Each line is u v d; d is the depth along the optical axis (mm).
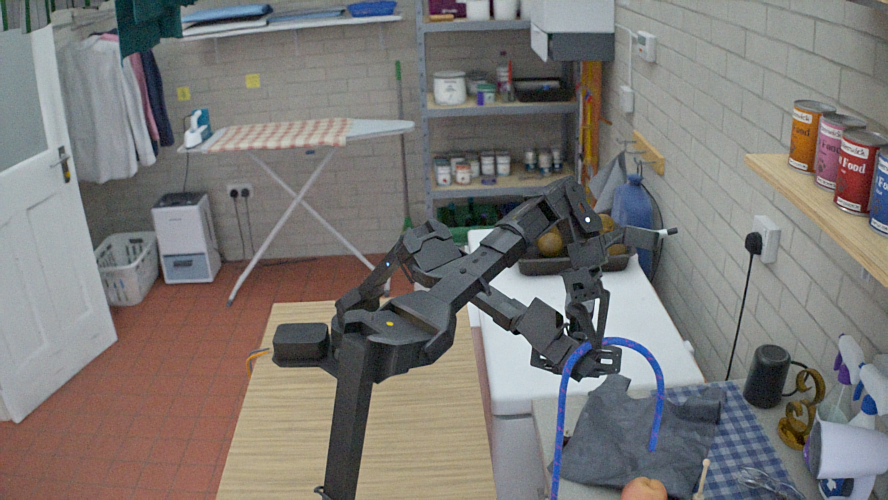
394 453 1199
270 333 1581
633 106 2595
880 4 882
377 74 3695
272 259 4118
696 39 1866
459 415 1291
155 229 3707
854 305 1136
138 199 3950
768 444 1181
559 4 2699
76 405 2795
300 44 3609
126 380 2986
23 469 2372
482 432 1242
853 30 1055
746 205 1633
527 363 1584
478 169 3697
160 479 2390
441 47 3642
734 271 1730
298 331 1483
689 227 2068
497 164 3698
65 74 3013
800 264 1357
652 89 2337
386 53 3648
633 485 1035
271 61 3642
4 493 2228
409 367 770
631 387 1481
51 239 2815
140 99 3077
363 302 1410
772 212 1486
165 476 2407
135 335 3353
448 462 1172
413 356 769
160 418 2735
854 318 1135
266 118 3777
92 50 2961
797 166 1026
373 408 1319
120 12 1443
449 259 1198
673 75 2103
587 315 943
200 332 3375
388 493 1106
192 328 3411
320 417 1297
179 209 3660
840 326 1189
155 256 3965
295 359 1460
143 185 3914
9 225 2566
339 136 3247
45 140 2726
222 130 3524
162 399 2859
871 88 1026
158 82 3349
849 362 997
